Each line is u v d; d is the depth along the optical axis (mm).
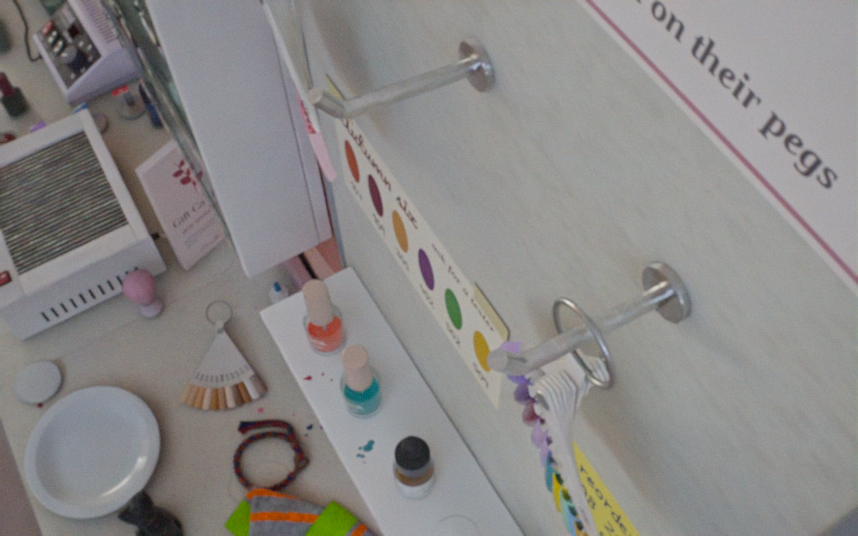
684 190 267
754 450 300
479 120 385
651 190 284
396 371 751
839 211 210
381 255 678
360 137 573
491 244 444
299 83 445
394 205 575
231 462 1067
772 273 246
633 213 302
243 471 1061
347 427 726
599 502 476
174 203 1104
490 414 602
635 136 278
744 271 258
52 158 1202
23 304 1099
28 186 1215
